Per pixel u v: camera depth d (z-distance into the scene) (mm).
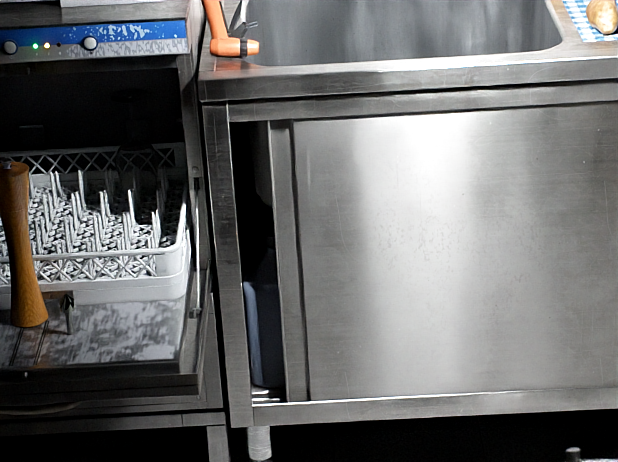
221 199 2918
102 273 2915
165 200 3179
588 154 2895
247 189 3661
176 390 2652
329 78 2808
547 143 2885
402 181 2914
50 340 2737
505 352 3067
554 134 2878
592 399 3103
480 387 3099
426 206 2936
